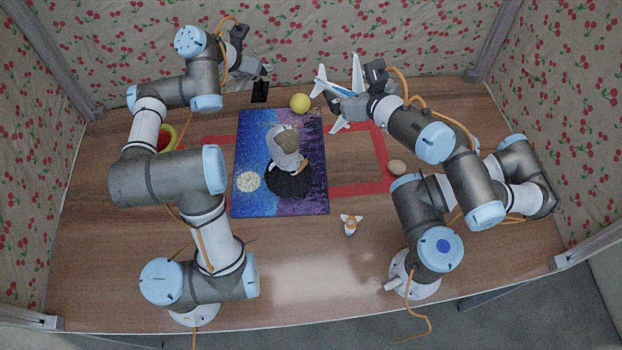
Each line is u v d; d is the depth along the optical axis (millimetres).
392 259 775
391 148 960
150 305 723
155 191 441
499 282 748
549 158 838
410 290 719
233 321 711
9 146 657
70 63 855
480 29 960
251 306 730
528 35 835
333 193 882
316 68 1060
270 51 971
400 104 515
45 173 796
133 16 785
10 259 619
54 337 1292
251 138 974
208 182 447
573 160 742
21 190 687
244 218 845
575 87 692
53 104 842
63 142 893
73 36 788
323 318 716
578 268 1470
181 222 509
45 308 698
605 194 636
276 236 820
